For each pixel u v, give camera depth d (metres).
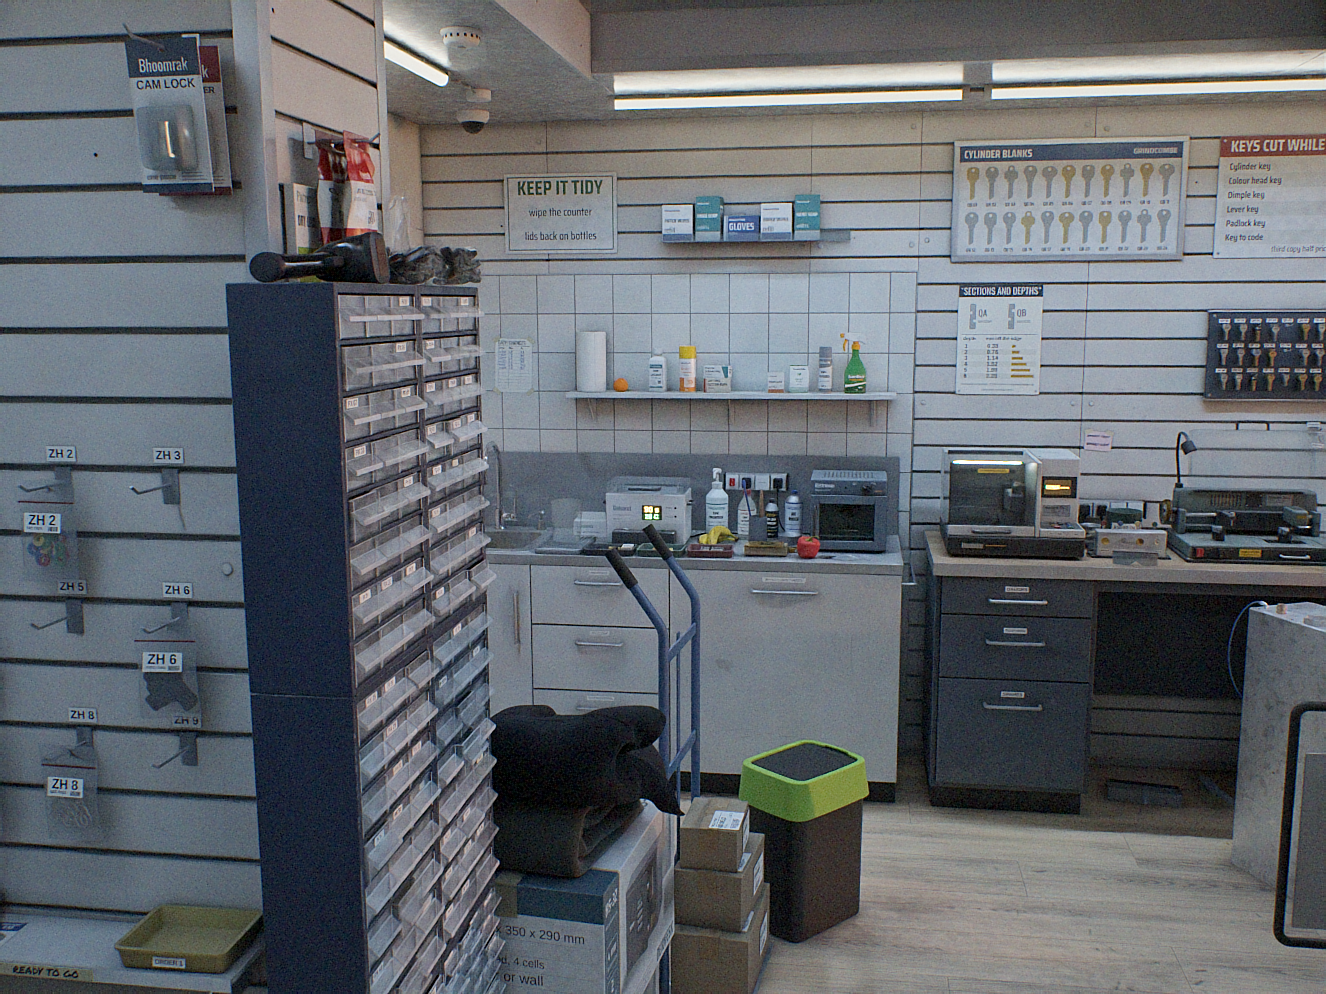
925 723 4.586
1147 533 4.157
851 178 4.548
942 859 3.949
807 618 4.265
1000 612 4.137
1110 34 3.458
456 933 2.126
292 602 1.654
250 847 1.873
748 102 4.026
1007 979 3.249
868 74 3.734
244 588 1.662
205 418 1.774
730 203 4.639
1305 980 3.238
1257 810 3.798
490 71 3.660
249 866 1.878
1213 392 4.456
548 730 2.428
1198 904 3.648
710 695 4.362
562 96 4.109
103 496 1.817
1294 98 4.213
